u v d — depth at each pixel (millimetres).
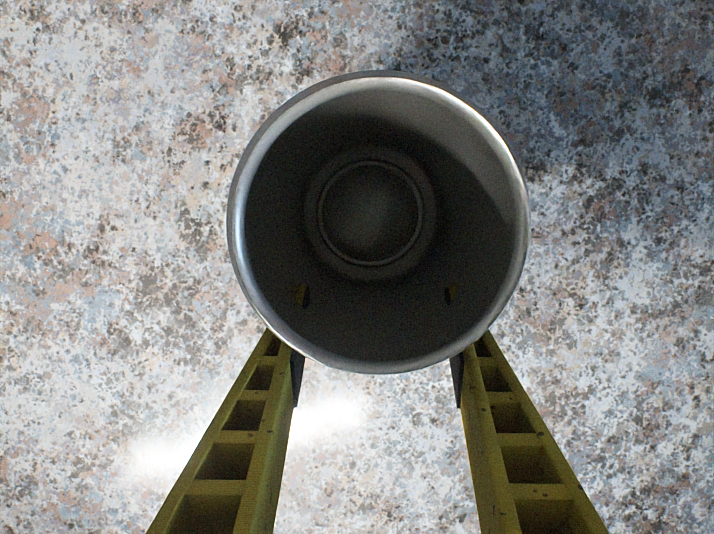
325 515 290
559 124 270
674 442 284
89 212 277
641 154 271
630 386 281
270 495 118
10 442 288
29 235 279
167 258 279
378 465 287
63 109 273
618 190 273
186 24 269
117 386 285
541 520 108
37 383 285
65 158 275
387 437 285
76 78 272
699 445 284
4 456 289
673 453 284
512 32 267
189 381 284
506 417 131
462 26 267
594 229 275
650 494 286
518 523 100
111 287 280
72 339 283
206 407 285
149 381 285
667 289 277
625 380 281
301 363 160
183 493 107
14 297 282
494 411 130
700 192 272
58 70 271
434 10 266
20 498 291
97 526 292
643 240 275
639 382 281
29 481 290
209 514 110
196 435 287
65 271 280
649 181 272
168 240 278
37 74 272
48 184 276
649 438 284
